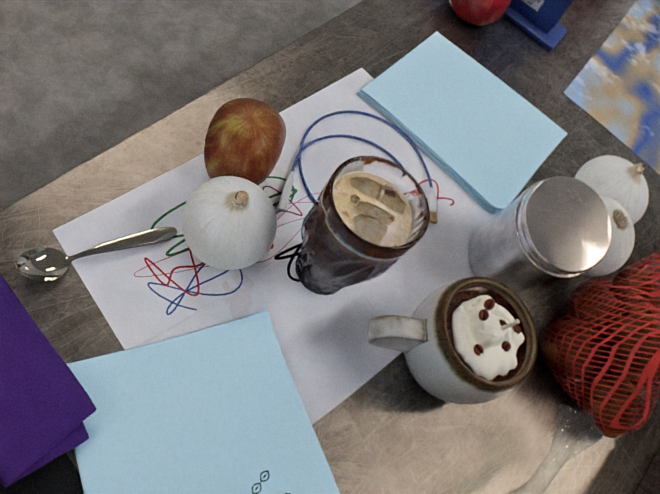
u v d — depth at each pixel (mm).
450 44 667
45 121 1624
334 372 442
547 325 449
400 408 420
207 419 419
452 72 636
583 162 559
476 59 662
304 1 1924
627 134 580
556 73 646
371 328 410
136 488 390
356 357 449
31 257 510
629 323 360
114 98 1670
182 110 619
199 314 480
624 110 604
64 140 1582
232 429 413
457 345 376
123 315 482
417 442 401
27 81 1718
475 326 375
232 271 504
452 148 564
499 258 450
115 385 440
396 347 417
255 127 514
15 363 440
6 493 396
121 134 1591
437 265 495
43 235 532
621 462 363
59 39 1824
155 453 405
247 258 456
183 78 1712
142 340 468
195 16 1879
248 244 450
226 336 460
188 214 478
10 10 1915
